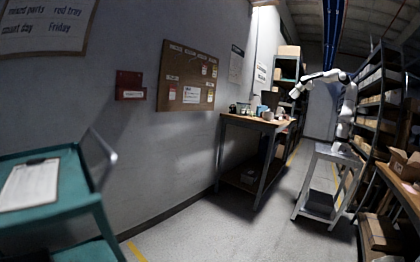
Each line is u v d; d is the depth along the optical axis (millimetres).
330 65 3254
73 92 479
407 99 799
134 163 848
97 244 564
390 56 922
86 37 432
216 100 1375
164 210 1133
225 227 1166
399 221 675
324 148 1188
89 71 517
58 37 321
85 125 566
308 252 855
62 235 443
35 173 237
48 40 285
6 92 178
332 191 1755
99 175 665
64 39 350
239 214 1346
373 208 1223
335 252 786
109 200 727
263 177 1293
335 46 2091
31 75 276
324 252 818
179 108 1025
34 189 186
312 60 4749
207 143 1415
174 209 1226
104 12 454
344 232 982
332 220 1026
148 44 727
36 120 345
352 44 3358
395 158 685
